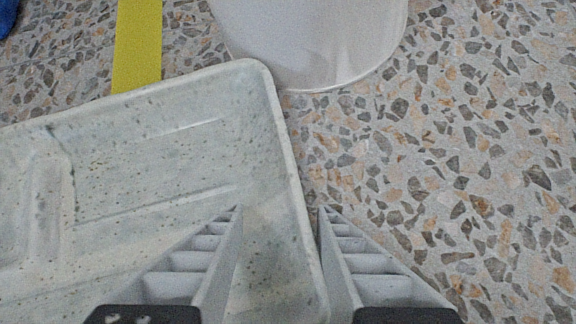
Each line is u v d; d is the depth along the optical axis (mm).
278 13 160
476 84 198
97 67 243
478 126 189
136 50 244
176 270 114
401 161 188
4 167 208
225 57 231
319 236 163
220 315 113
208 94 199
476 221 171
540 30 205
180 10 252
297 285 155
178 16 250
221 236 129
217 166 193
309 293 149
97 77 240
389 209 179
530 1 214
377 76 209
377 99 204
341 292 102
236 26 180
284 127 175
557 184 172
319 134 201
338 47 181
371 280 101
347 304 93
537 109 188
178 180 193
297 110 208
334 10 160
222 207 184
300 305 152
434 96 199
